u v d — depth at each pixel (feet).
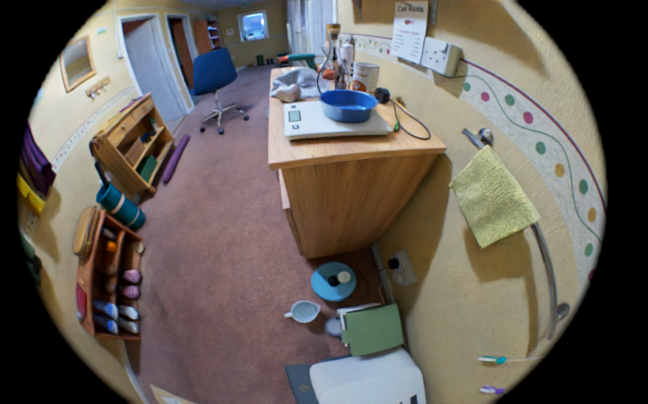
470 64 0.606
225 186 4.222
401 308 2.100
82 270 1.180
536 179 0.428
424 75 1.088
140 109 3.194
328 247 2.651
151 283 2.589
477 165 0.708
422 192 1.600
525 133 0.441
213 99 8.433
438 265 1.390
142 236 3.305
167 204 3.928
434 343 1.175
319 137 1.127
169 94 6.089
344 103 1.287
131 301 2.139
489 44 0.359
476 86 0.660
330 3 2.992
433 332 1.262
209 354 1.829
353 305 2.534
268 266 3.020
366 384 0.932
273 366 1.820
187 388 1.065
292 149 1.059
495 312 0.584
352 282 2.465
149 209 3.834
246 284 2.798
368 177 1.310
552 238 0.297
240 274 2.912
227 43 11.436
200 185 4.285
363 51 1.869
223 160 4.845
